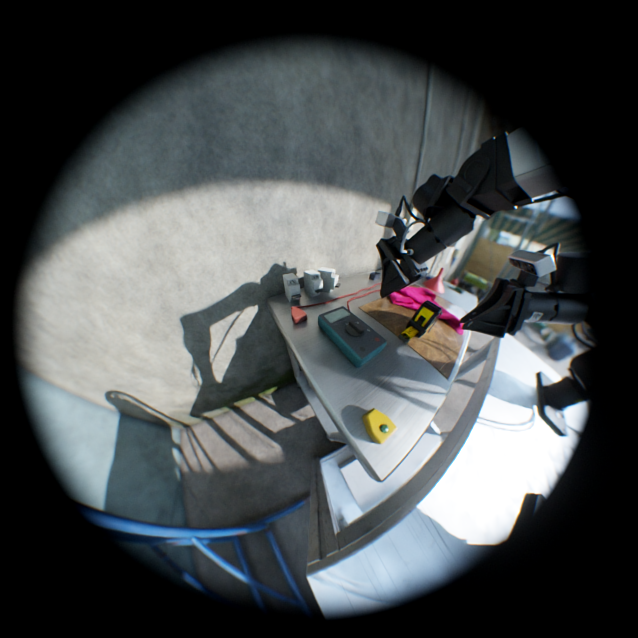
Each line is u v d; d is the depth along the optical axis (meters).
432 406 0.149
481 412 0.107
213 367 0.496
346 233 0.426
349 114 0.148
